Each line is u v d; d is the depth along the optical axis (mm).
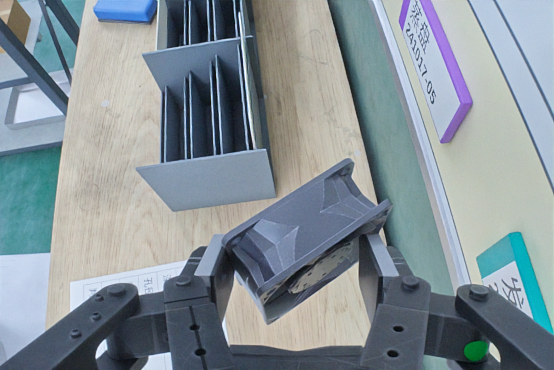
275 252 142
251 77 506
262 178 484
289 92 611
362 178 545
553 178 156
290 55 641
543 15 146
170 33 611
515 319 96
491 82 195
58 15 1405
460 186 252
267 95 612
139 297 119
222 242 143
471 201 239
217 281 129
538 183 167
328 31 657
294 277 154
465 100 217
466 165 239
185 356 79
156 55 498
